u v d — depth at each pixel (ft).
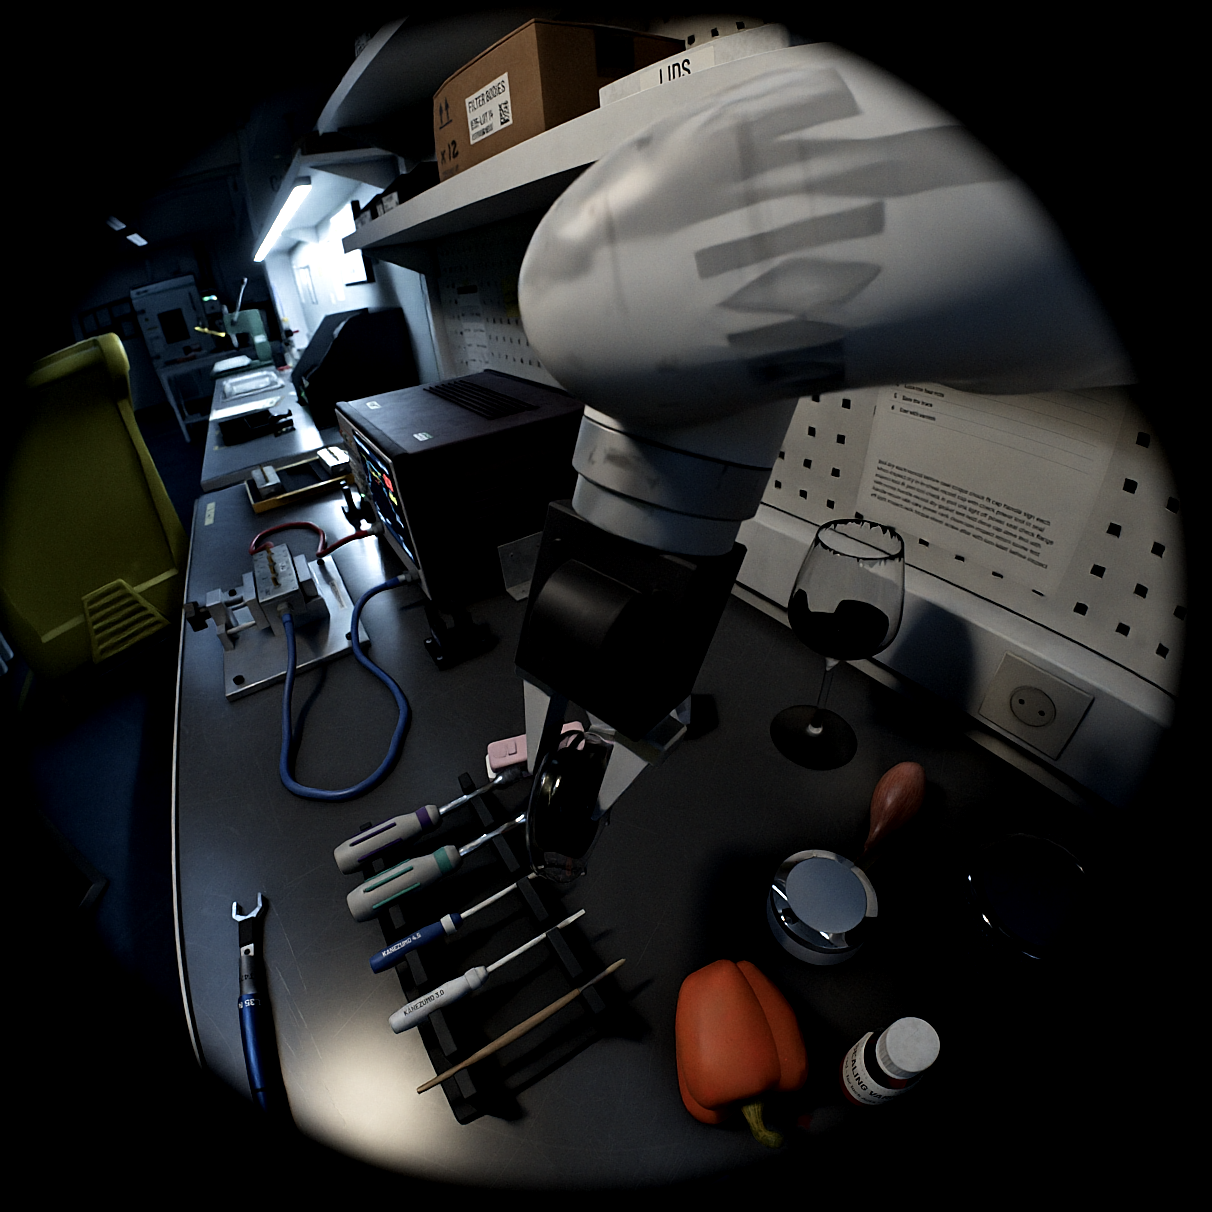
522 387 2.897
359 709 1.999
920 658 1.699
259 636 2.393
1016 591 1.460
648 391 0.438
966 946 0.848
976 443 1.412
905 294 0.308
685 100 0.977
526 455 2.347
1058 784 1.455
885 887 1.276
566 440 2.427
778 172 0.317
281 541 3.340
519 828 1.531
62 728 5.974
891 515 1.737
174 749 1.902
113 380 5.123
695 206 0.349
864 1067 0.817
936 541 1.629
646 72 1.119
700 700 1.894
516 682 2.054
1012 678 1.427
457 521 2.312
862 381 0.373
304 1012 1.127
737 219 0.338
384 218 2.805
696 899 1.314
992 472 1.402
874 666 1.982
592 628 0.641
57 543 5.410
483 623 2.399
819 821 1.459
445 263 4.115
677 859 1.411
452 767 1.737
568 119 1.509
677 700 0.804
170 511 6.328
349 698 2.054
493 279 3.529
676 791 1.591
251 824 1.588
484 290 3.705
